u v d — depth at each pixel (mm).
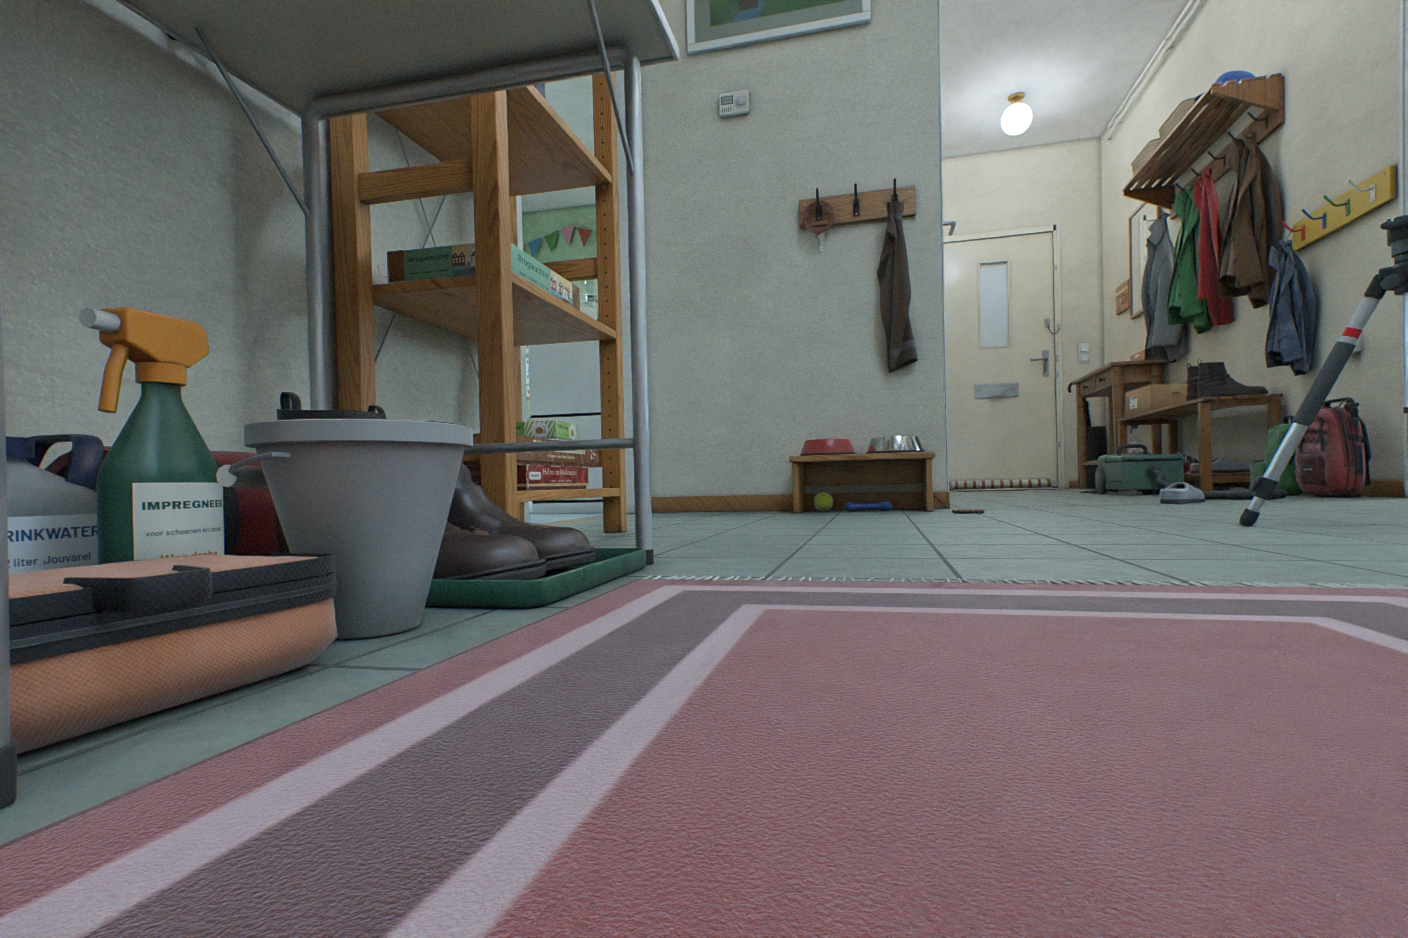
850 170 2498
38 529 589
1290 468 2885
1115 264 5341
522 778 238
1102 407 5651
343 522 469
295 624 392
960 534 1287
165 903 172
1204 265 3678
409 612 510
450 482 522
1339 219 2787
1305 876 173
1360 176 2702
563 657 404
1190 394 3442
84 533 621
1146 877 173
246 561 375
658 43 926
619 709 308
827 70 2516
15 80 754
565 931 156
